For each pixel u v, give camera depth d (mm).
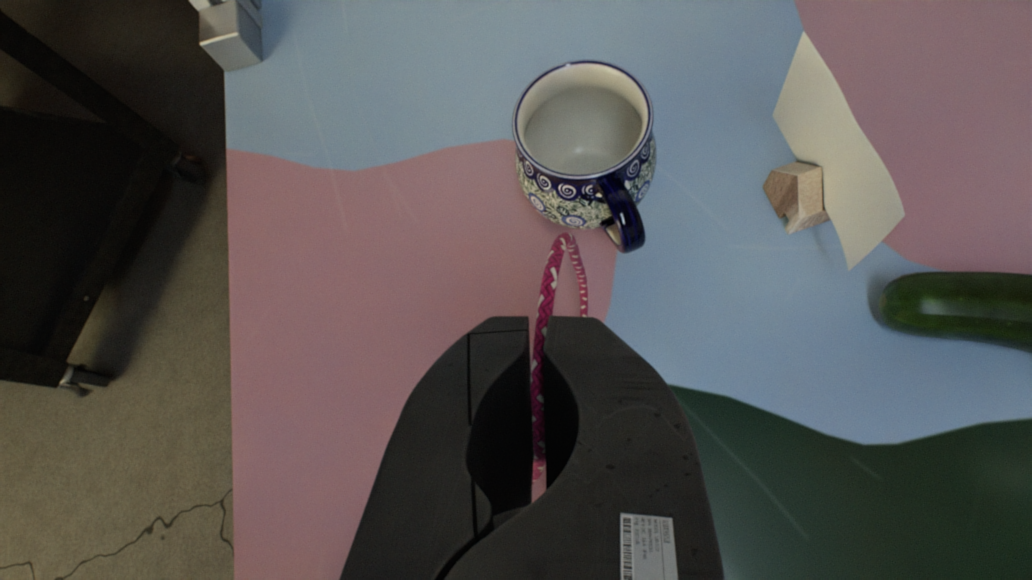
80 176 1195
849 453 332
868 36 422
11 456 1218
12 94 1580
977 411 330
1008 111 388
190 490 1137
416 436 115
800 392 347
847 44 423
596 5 468
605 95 371
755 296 370
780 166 398
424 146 446
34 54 944
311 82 484
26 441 1224
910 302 322
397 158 446
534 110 359
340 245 427
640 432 114
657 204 402
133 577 1097
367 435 376
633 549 92
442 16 488
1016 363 336
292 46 501
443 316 397
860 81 411
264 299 421
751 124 412
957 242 364
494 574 89
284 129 472
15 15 1688
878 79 410
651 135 349
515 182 424
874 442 333
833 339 355
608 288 386
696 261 384
